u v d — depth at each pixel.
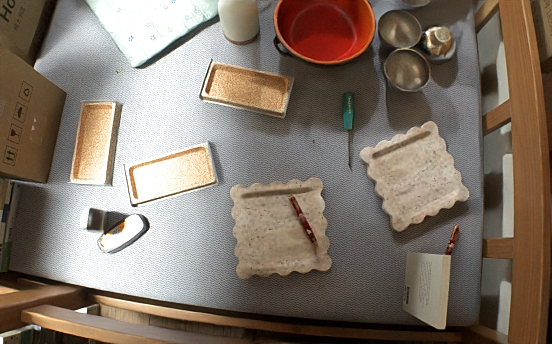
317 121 0.897
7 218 0.817
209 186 0.861
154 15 0.909
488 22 1.044
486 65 1.055
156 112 0.903
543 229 0.645
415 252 0.819
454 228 0.831
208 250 0.836
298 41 0.925
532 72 0.715
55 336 0.873
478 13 0.980
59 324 0.609
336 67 0.864
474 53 0.940
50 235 0.840
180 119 0.898
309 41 0.925
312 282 0.822
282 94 0.900
